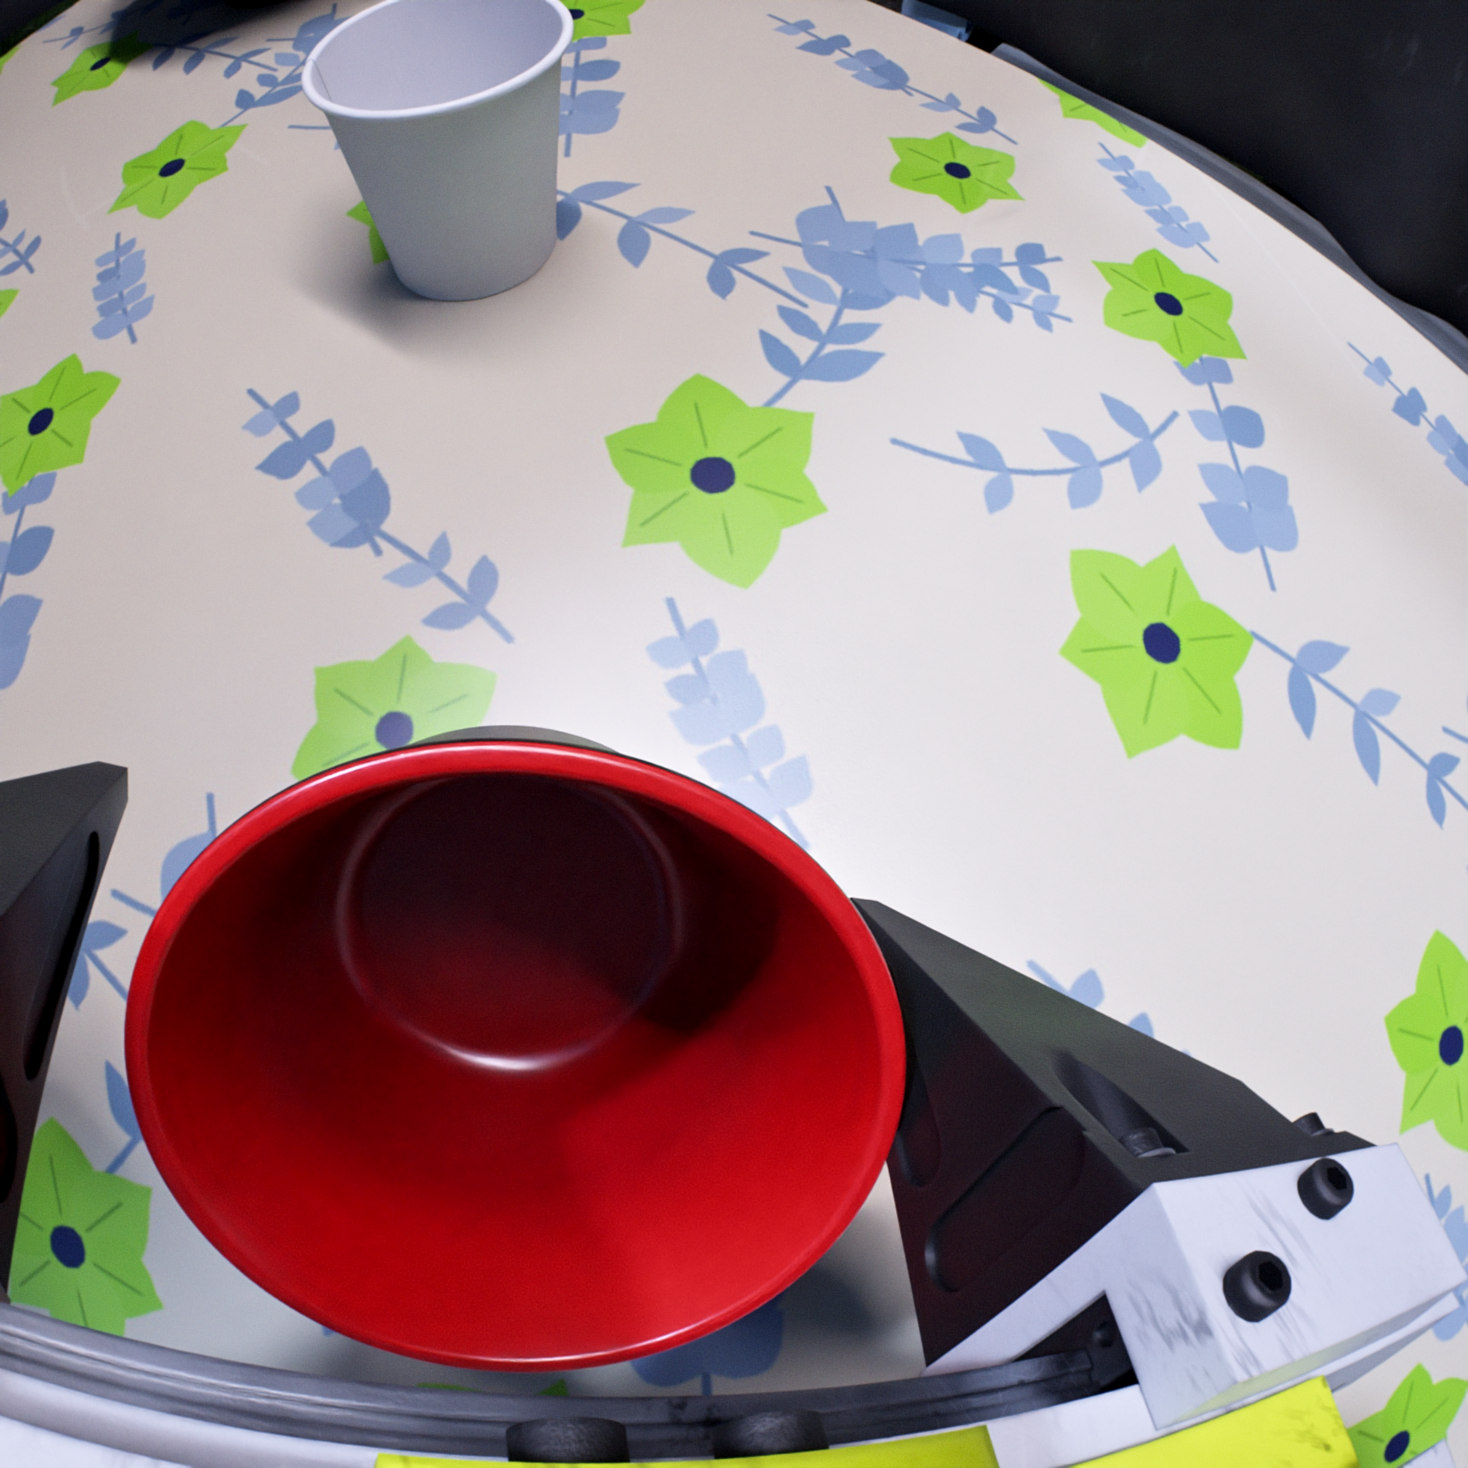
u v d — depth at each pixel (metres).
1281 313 0.322
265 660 0.267
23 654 0.266
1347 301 0.329
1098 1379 0.069
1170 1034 0.239
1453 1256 0.069
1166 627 0.276
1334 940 0.247
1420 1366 0.202
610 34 0.363
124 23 0.392
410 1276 0.117
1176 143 0.906
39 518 0.282
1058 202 0.334
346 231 0.320
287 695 0.264
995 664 0.271
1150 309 0.317
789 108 0.346
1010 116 0.352
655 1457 0.056
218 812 0.253
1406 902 0.251
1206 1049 0.238
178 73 0.366
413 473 0.286
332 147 0.337
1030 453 0.293
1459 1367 0.200
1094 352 0.308
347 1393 0.052
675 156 0.333
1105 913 0.250
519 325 0.304
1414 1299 0.064
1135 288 0.320
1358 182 0.311
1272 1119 0.089
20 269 0.322
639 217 0.322
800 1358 0.213
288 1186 0.113
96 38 0.388
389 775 0.088
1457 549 0.292
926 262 0.318
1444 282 0.313
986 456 0.292
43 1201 0.215
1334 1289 0.064
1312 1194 0.071
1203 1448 0.057
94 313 0.311
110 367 0.301
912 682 0.268
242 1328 0.209
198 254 0.319
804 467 0.289
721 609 0.274
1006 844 0.255
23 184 0.343
